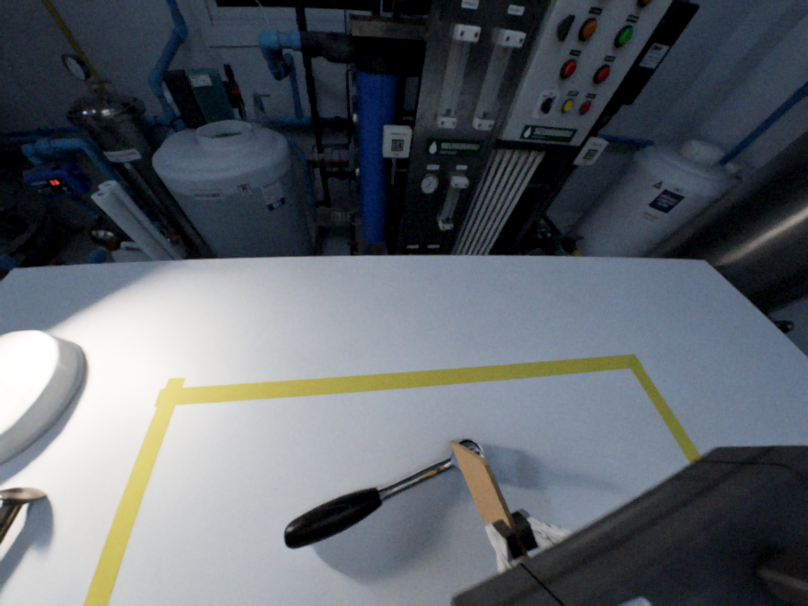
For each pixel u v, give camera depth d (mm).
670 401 341
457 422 311
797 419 333
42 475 249
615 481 280
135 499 245
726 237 737
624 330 412
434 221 865
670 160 902
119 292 400
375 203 843
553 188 779
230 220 793
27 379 269
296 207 940
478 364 359
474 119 586
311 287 427
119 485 251
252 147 714
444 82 522
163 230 1386
